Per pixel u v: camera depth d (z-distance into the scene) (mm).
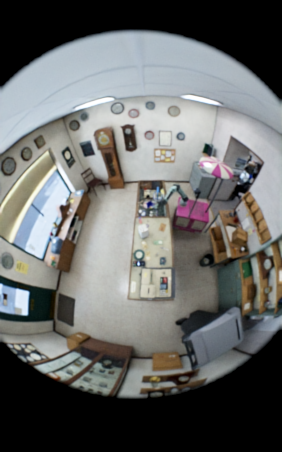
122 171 3554
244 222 1493
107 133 2285
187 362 569
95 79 275
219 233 2078
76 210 2769
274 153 526
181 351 965
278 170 549
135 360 878
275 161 560
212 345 464
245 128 940
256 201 1154
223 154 1947
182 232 2657
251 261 1142
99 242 2750
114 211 3274
